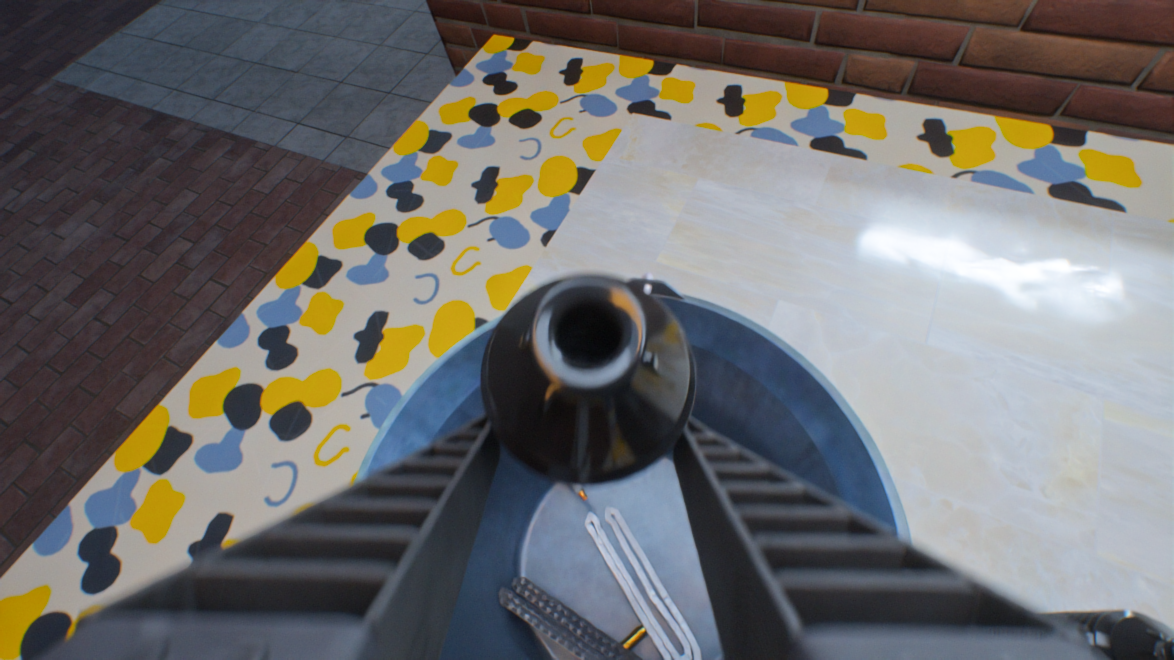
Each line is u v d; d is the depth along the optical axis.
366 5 2.764
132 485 0.613
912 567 0.074
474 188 0.790
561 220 0.731
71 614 0.545
